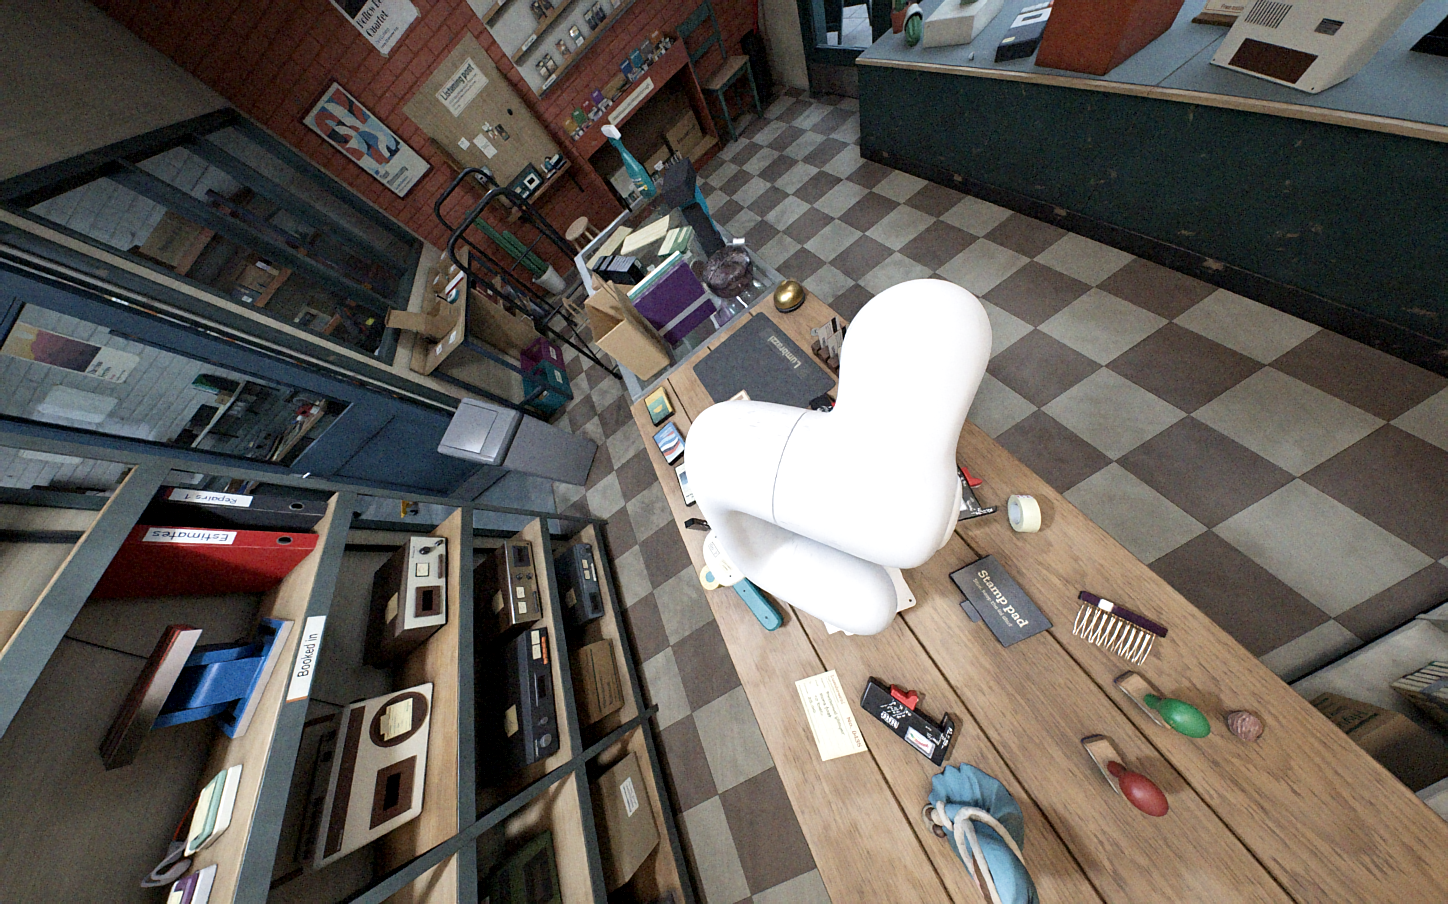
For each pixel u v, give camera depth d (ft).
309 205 6.723
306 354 5.033
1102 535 1.365
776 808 3.796
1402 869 0.823
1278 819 0.944
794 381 2.342
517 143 9.102
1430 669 2.158
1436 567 2.472
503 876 2.814
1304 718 0.990
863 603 0.901
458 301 7.323
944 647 1.457
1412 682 2.156
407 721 2.905
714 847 3.908
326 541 2.936
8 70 3.811
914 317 0.478
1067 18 3.535
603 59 8.696
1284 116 2.712
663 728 4.695
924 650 1.487
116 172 4.331
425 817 2.672
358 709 2.709
